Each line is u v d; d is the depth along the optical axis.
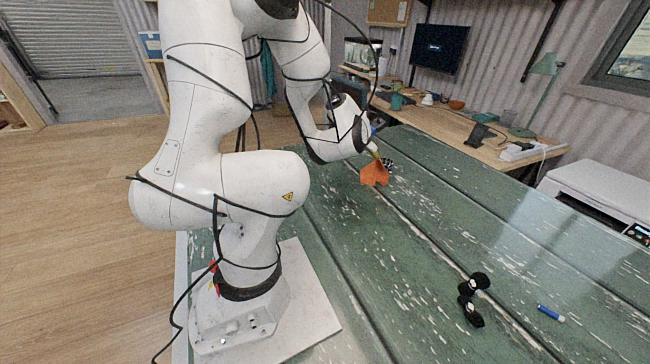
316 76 0.516
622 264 0.689
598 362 0.487
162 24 0.304
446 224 0.801
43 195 1.991
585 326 0.545
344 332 0.519
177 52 0.299
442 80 2.086
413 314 0.555
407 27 2.318
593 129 1.297
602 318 0.561
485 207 0.880
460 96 1.963
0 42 2.635
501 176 1.058
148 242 1.626
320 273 0.635
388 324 0.535
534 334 0.527
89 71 5.247
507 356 0.491
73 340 1.138
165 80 3.388
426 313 0.558
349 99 0.651
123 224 1.753
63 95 4.195
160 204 0.302
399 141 1.324
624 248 0.739
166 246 1.603
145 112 3.637
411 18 2.265
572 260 0.695
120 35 5.141
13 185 2.088
